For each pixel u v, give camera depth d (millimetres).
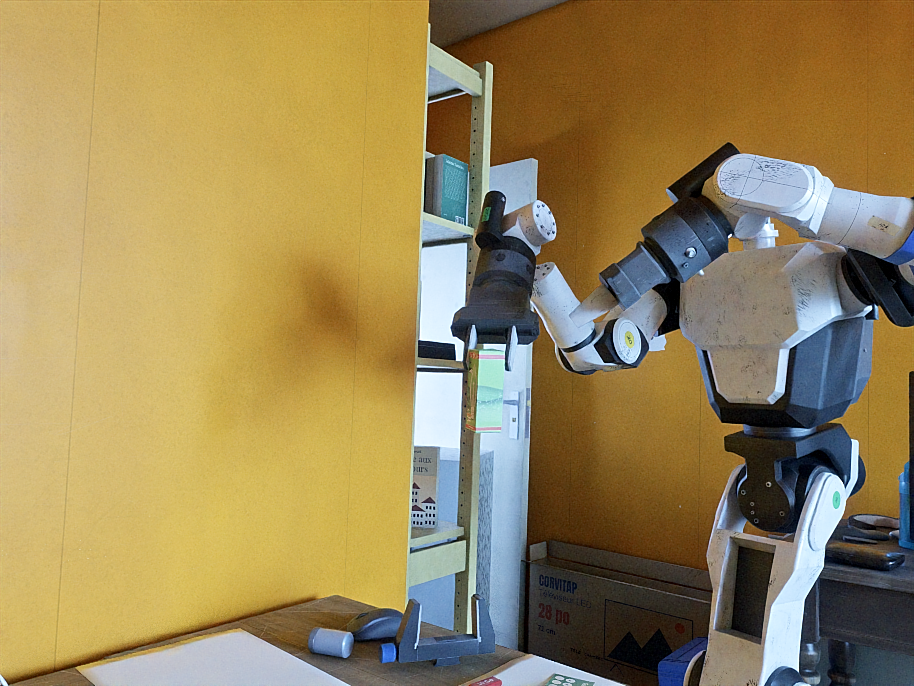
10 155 928
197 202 1141
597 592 2622
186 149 1127
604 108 2912
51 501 963
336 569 1368
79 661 990
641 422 2711
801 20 2436
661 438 2655
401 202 1525
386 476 1480
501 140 3250
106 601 1020
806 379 1148
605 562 2752
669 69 2738
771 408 1182
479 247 1074
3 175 921
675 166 2695
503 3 3107
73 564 985
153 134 1083
